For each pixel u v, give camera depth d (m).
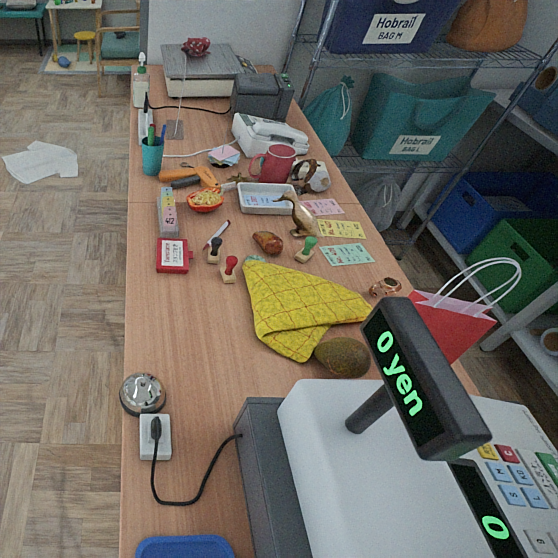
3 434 1.579
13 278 2.157
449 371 0.325
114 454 1.524
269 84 1.301
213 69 1.450
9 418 1.624
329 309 0.775
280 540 0.455
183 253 0.912
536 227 1.785
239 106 1.338
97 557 1.302
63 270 2.196
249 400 0.572
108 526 1.362
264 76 1.347
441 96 1.798
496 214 1.803
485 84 1.821
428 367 0.328
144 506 0.576
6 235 2.399
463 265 1.952
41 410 1.646
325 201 1.070
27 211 2.558
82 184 2.762
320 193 1.099
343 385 0.483
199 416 0.667
